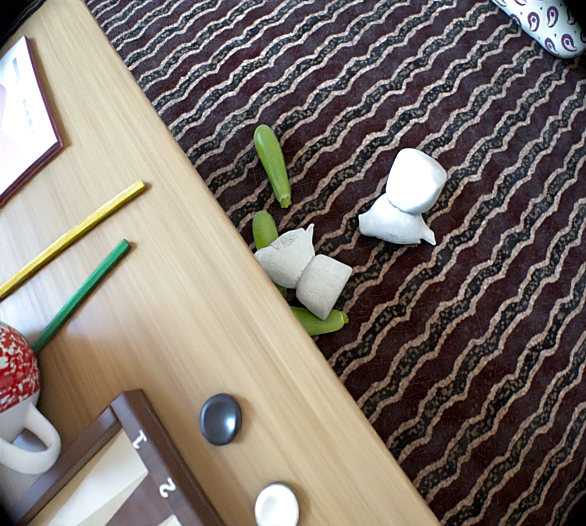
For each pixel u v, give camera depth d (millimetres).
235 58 628
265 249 450
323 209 552
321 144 579
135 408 182
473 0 653
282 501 184
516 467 452
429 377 487
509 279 515
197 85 617
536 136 573
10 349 172
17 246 232
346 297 518
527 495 441
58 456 174
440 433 469
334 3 655
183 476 181
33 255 230
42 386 208
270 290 218
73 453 174
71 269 226
